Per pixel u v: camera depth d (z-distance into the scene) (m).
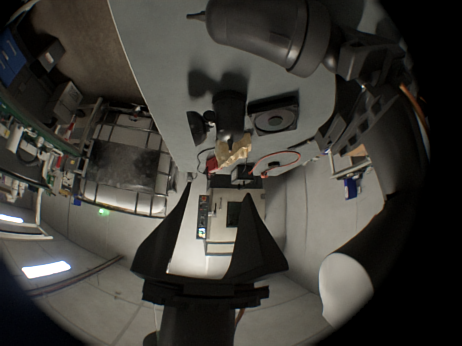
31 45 0.408
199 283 0.054
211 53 0.201
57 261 1.136
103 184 1.119
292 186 2.964
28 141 0.727
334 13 0.072
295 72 0.089
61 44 0.610
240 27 0.077
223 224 1.861
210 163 0.688
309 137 0.417
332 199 1.606
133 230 2.794
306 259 1.696
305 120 0.333
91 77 1.080
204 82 0.264
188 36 0.173
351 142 0.065
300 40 0.061
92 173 1.109
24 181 0.558
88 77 1.072
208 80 0.258
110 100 1.453
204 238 1.812
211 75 0.246
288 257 2.288
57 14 0.332
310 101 0.262
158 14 0.136
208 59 0.213
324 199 1.808
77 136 2.542
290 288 1.453
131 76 1.138
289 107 0.263
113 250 2.510
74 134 2.444
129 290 1.444
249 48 0.094
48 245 1.412
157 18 0.142
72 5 0.343
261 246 0.078
